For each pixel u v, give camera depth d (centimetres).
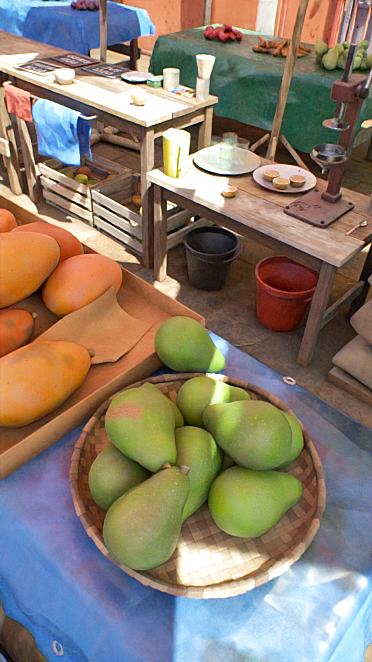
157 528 51.4
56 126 242.1
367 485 67.7
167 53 375.6
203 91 231.5
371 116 313.8
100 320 87.7
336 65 320.8
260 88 338.2
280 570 55.6
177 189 212.5
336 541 61.7
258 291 224.2
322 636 53.9
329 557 60.2
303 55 349.8
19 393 66.4
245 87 345.9
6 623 79.2
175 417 66.8
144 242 255.3
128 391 60.1
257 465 57.6
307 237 184.7
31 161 296.9
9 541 63.2
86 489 64.7
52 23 428.4
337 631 54.5
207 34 375.6
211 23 501.2
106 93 237.4
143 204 241.6
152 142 222.4
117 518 52.2
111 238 284.9
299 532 61.2
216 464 60.7
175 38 375.4
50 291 83.3
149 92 240.6
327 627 54.5
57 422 69.2
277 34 464.4
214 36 372.8
